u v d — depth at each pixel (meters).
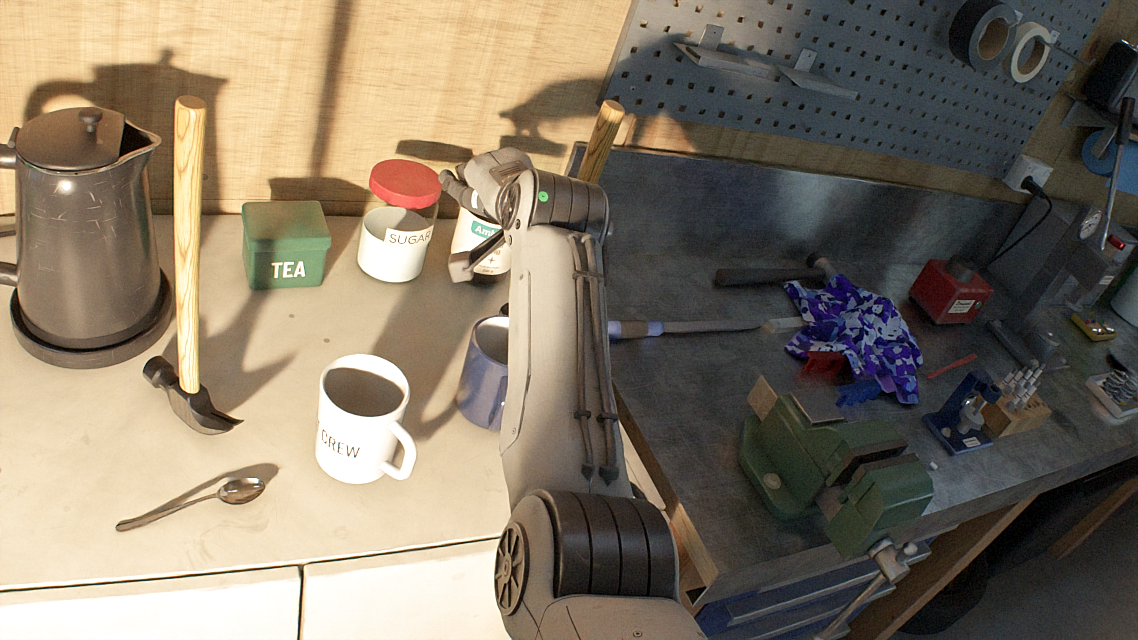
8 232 0.781
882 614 1.733
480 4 0.893
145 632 0.582
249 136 0.895
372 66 0.897
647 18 0.970
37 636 0.532
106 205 0.620
